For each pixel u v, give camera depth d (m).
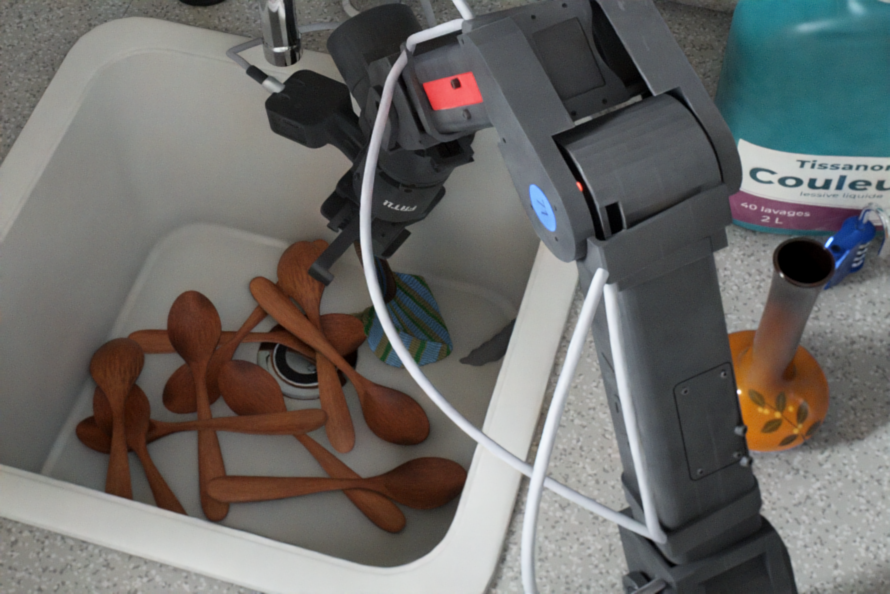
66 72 1.206
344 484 1.208
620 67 0.733
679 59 0.704
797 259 0.880
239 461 1.241
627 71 0.734
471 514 0.960
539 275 1.071
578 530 0.958
